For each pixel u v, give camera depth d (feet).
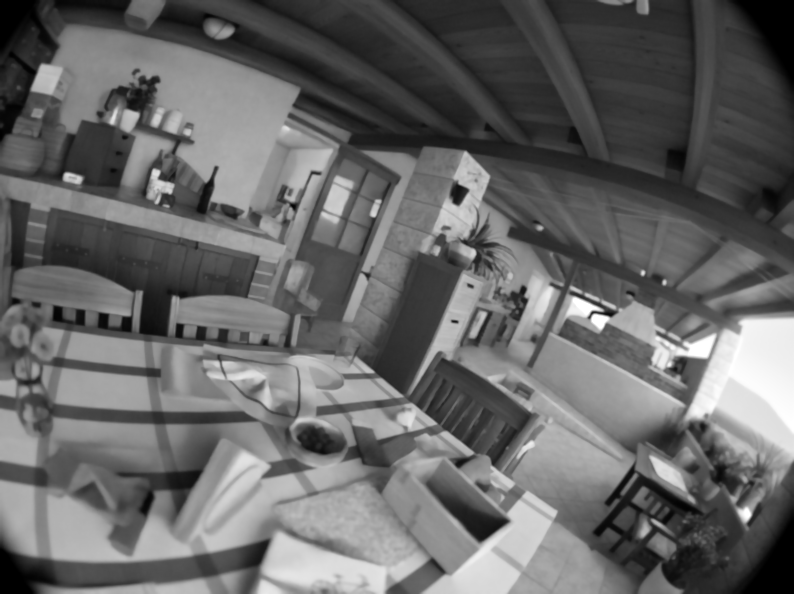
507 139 6.314
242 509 1.282
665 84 2.281
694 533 2.540
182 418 1.686
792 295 3.628
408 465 1.766
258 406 2.179
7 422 0.666
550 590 3.269
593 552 4.277
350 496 1.708
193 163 6.000
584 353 16.749
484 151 6.930
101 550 0.598
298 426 2.055
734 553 1.861
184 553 0.865
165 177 4.963
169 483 1.182
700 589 2.053
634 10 1.513
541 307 33.508
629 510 7.402
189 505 1.002
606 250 15.681
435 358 4.406
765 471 2.670
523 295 26.328
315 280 12.332
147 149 5.098
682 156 3.418
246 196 7.255
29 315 0.746
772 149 1.478
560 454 10.817
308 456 1.731
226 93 5.738
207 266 4.867
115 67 3.631
